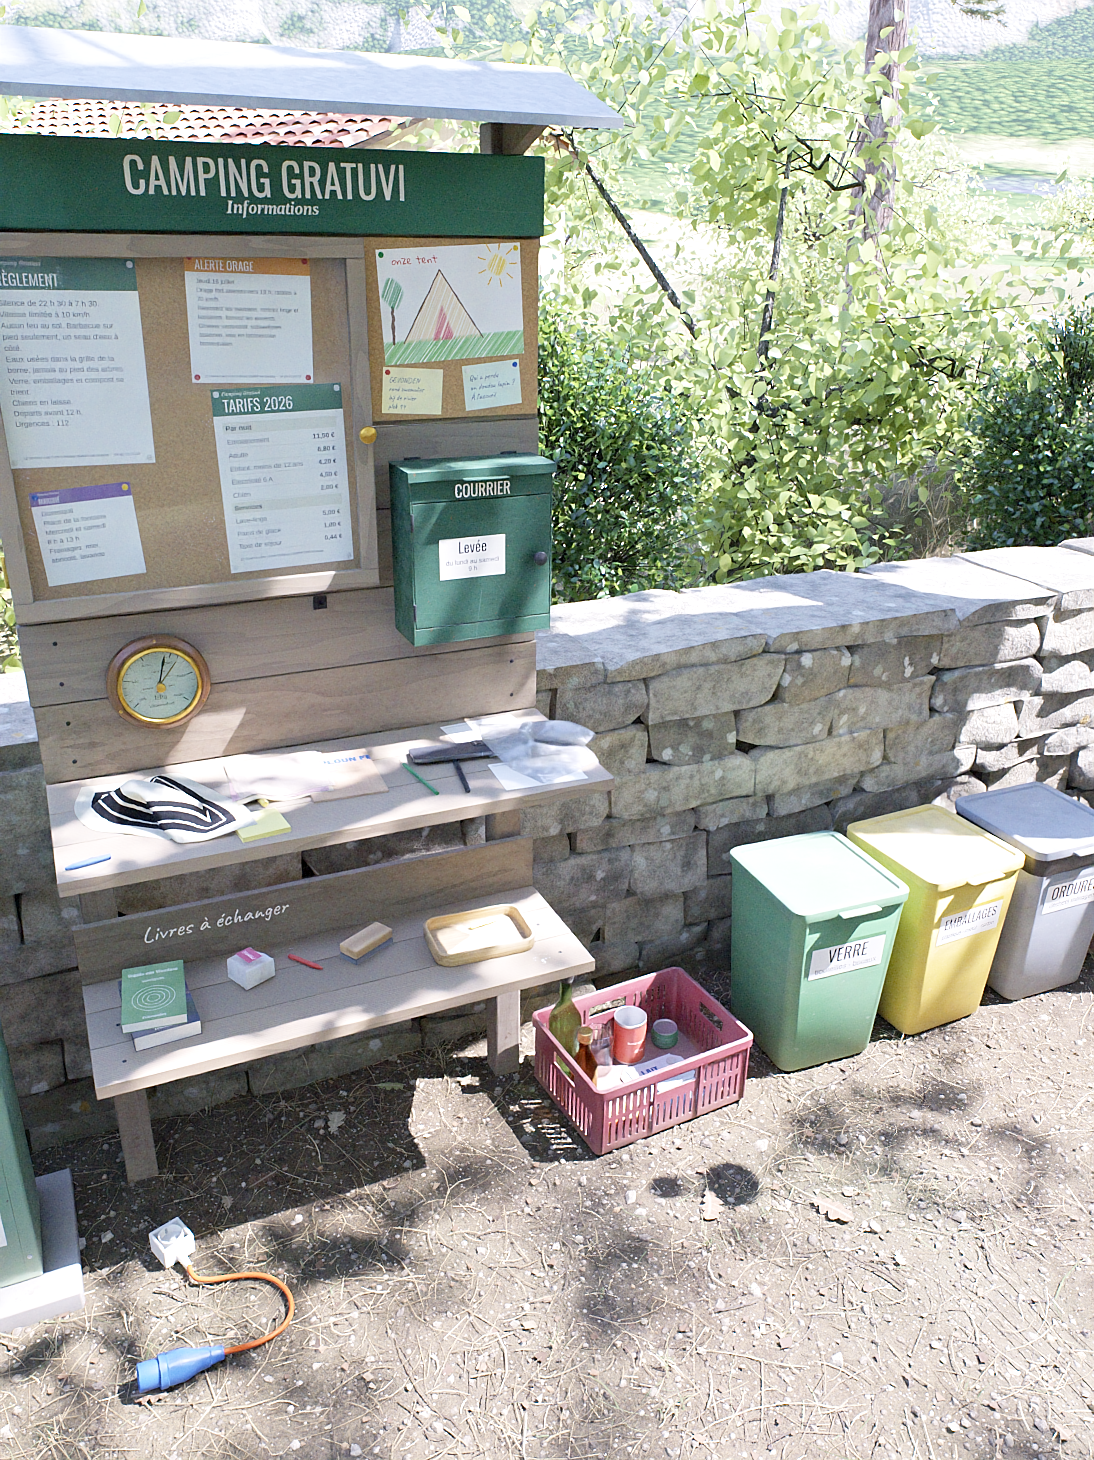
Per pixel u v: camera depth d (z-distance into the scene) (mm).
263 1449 1804
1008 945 2835
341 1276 2098
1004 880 2651
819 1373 1937
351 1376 1920
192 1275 2078
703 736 2699
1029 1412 1870
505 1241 2183
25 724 2128
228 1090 2512
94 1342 1972
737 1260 2150
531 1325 2009
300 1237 2178
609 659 2538
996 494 4334
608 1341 1986
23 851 2114
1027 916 2764
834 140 4765
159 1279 2093
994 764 3136
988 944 2730
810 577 3116
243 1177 2320
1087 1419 1866
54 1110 2353
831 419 4851
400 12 4660
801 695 2753
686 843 2814
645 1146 2417
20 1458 1785
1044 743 3227
